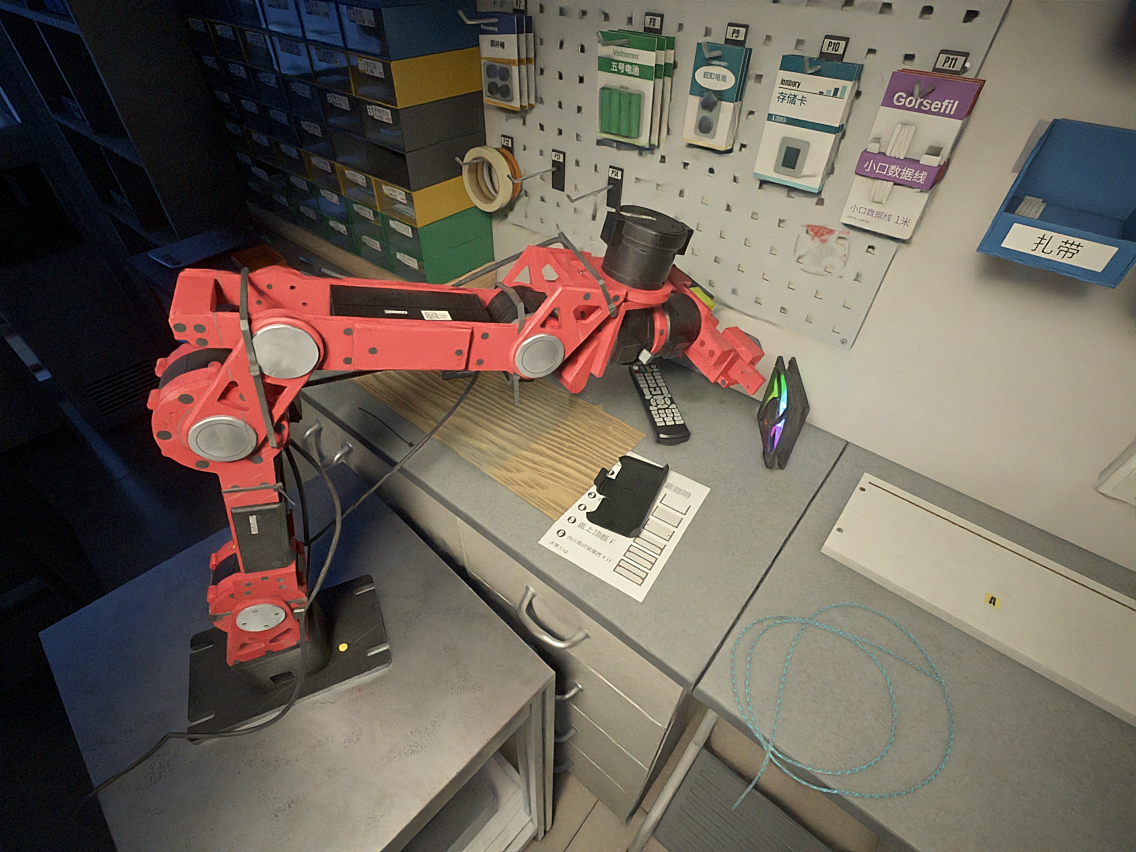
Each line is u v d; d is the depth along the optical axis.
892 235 0.608
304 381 0.381
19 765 1.242
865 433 0.826
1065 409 0.646
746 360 0.534
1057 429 0.662
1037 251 0.454
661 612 0.632
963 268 0.637
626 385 0.934
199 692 0.603
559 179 0.906
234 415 0.378
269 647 0.562
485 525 0.715
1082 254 0.437
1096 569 0.687
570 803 1.213
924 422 0.760
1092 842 0.482
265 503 0.447
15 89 1.695
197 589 0.704
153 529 1.715
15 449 1.885
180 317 0.331
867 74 0.581
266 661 0.567
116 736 0.578
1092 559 0.698
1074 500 0.691
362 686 0.621
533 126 0.889
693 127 0.688
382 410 0.874
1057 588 0.649
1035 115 0.534
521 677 0.632
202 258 1.195
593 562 0.678
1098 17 0.478
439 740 0.582
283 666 0.587
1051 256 0.450
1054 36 0.500
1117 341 0.584
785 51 0.617
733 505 0.749
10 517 1.101
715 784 1.041
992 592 0.643
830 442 0.843
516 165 0.928
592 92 0.792
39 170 1.583
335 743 0.578
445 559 0.954
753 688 0.572
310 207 1.171
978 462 0.742
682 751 1.293
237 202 1.406
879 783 0.511
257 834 0.520
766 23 0.615
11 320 1.663
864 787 0.509
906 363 0.734
